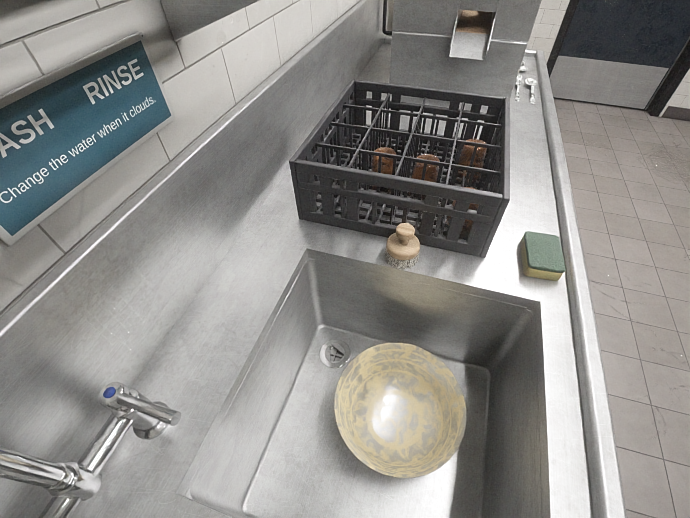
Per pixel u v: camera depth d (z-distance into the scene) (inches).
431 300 27.35
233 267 26.14
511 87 41.29
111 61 15.32
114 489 16.63
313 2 33.42
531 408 20.92
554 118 39.14
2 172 12.28
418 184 23.20
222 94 23.67
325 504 25.70
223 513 16.80
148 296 20.01
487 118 33.28
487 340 29.06
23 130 12.63
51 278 14.62
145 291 19.70
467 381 31.80
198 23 17.40
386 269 26.22
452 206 24.08
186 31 17.91
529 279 24.89
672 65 103.50
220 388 20.00
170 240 20.78
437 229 25.71
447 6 37.32
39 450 15.29
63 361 15.63
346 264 27.29
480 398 30.74
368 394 30.57
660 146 99.78
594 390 18.64
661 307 62.85
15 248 13.49
